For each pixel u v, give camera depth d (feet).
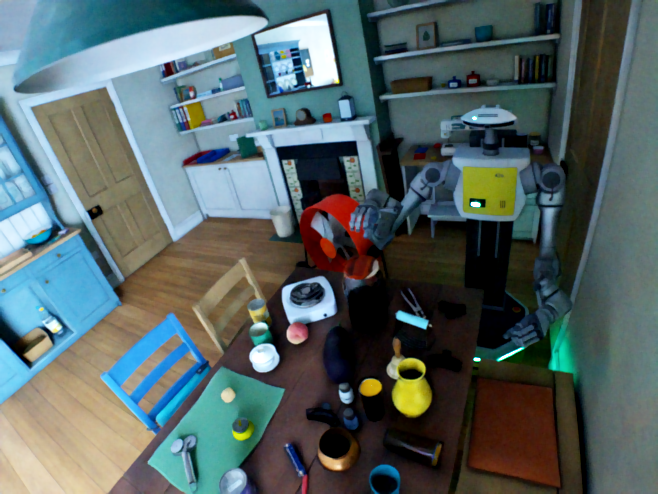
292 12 8.206
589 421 3.175
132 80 11.075
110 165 10.842
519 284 7.428
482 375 4.181
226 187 13.233
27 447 6.056
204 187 13.885
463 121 3.961
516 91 7.903
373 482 2.370
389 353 3.690
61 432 6.284
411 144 10.105
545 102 7.714
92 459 5.637
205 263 11.470
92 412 6.647
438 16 7.735
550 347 5.802
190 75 12.263
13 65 7.813
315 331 4.239
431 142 9.776
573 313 4.507
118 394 3.649
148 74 11.603
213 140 13.672
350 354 3.388
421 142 9.921
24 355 7.880
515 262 8.123
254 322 4.439
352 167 10.142
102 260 10.885
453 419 2.847
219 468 2.864
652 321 2.196
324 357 3.427
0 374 7.154
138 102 11.427
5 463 5.777
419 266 8.889
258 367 3.845
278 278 9.792
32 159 8.593
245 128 12.591
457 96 8.677
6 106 7.826
